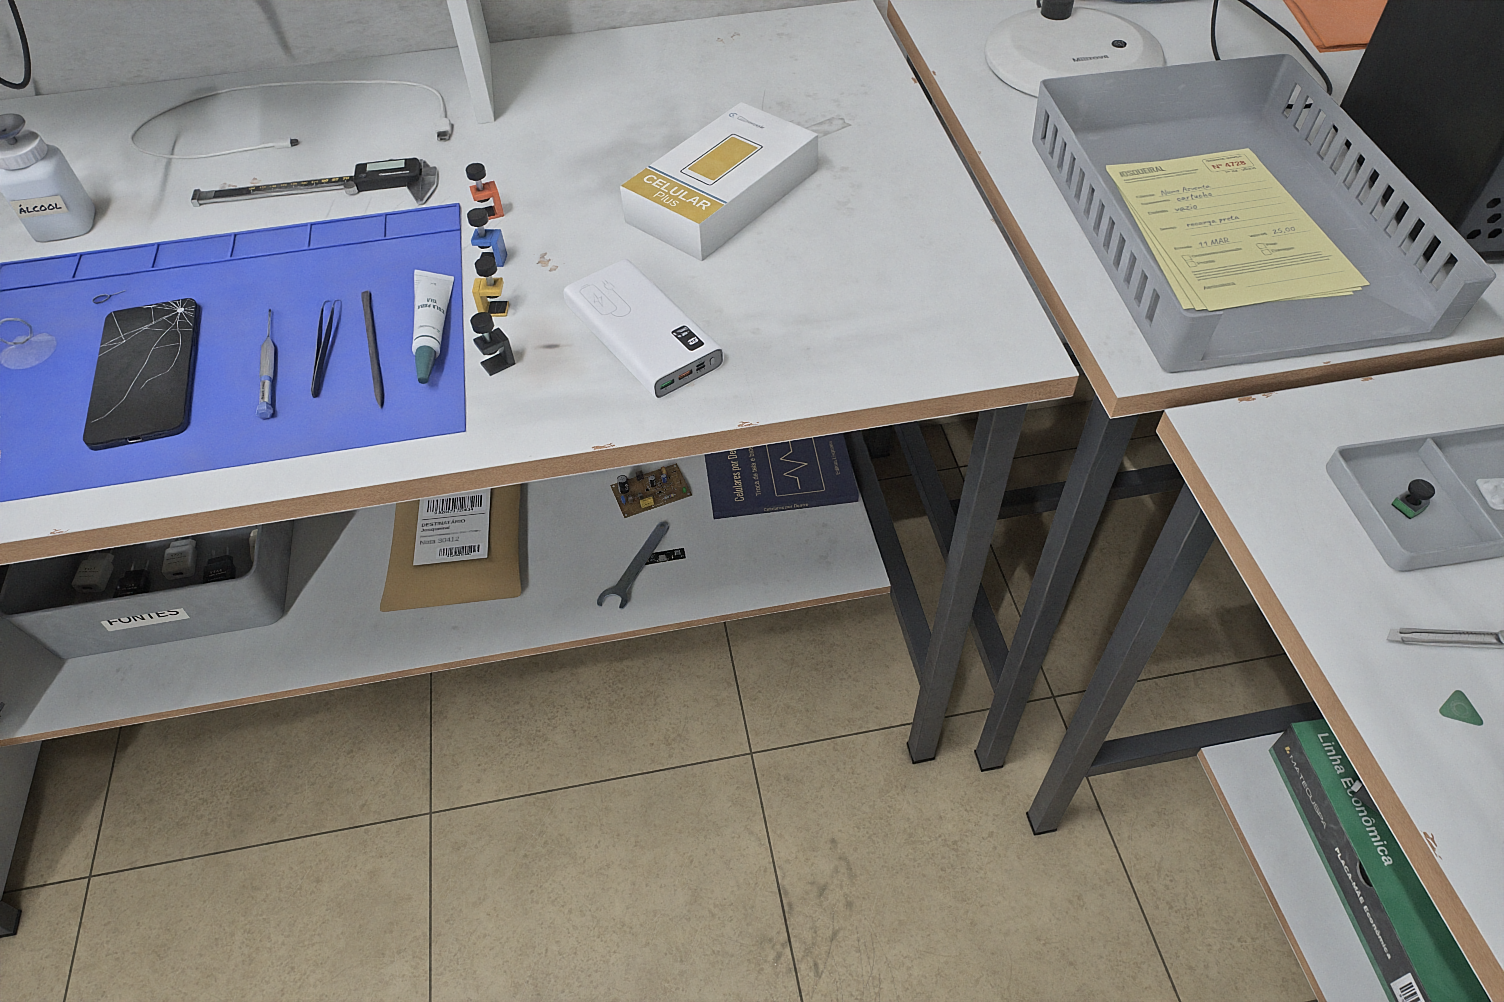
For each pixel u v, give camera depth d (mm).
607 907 1352
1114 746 1260
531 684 1558
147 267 953
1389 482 761
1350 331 859
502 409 833
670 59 1164
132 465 802
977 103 1093
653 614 1393
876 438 1779
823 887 1361
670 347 839
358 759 1489
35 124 1112
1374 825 1120
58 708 1327
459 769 1476
